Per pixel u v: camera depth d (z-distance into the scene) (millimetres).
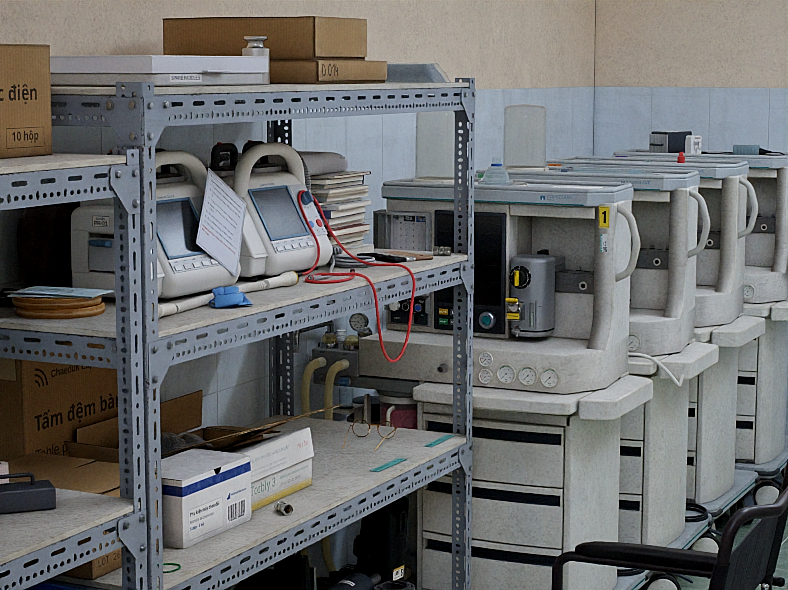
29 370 3566
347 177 4245
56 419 3661
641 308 5324
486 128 6063
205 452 3614
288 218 3920
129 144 3007
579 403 4420
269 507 3712
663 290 5284
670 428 5164
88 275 3459
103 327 3131
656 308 5302
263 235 3816
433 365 4644
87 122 3048
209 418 4488
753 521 6178
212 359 4483
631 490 5113
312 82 3738
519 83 6325
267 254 3810
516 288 4655
